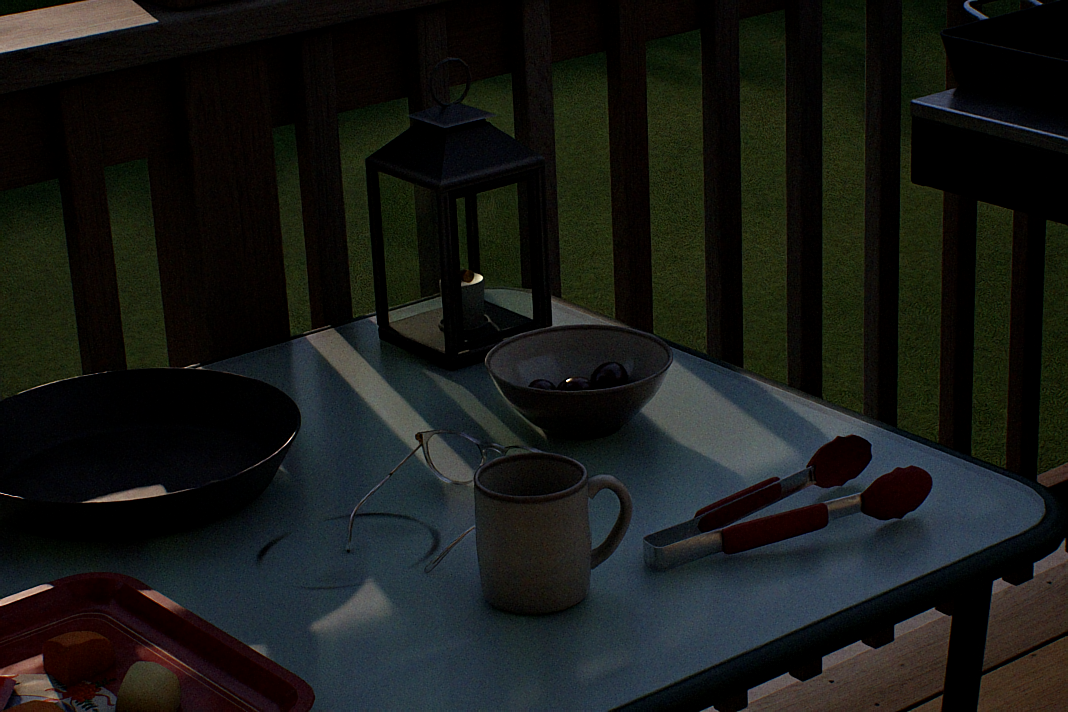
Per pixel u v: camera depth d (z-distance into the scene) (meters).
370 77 2.288
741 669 1.603
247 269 2.230
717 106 2.542
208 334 2.226
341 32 2.254
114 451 1.981
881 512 1.787
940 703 2.937
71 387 2.019
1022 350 2.973
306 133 2.235
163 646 1.657
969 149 2.247
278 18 2.150
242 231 2.216
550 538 1.657
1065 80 2.203
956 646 1.843
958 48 2.295
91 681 1.614
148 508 1.792
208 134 2.165
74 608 1.714
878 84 2.689
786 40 2.608
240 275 2.227
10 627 1.687
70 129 2.077
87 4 2.158
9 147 2.075
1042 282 2.957
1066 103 2.216
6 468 1.953
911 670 3.019
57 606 1.710
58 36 2.044
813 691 2.979
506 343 2.023
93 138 2.093
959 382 2.910
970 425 2.945
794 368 2.741
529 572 1.665
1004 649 3.059
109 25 2.075
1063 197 2.171
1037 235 2.927
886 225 2.754
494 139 2.116
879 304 2.784
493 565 1.675
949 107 2.259
